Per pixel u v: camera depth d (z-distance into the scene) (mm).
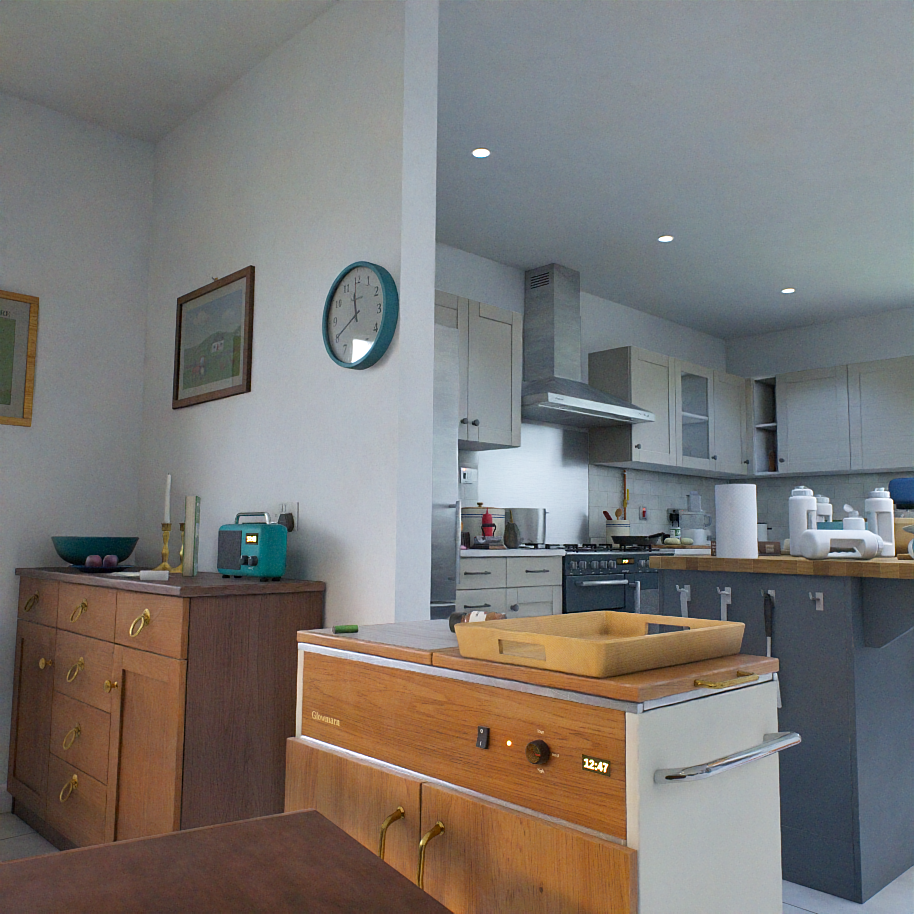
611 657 1105
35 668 2752
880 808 2334
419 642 1446
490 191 3830
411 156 2215
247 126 2837
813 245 4482
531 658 1181
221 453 2794
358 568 2197
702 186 3750
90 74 2890
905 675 2534
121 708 2221
